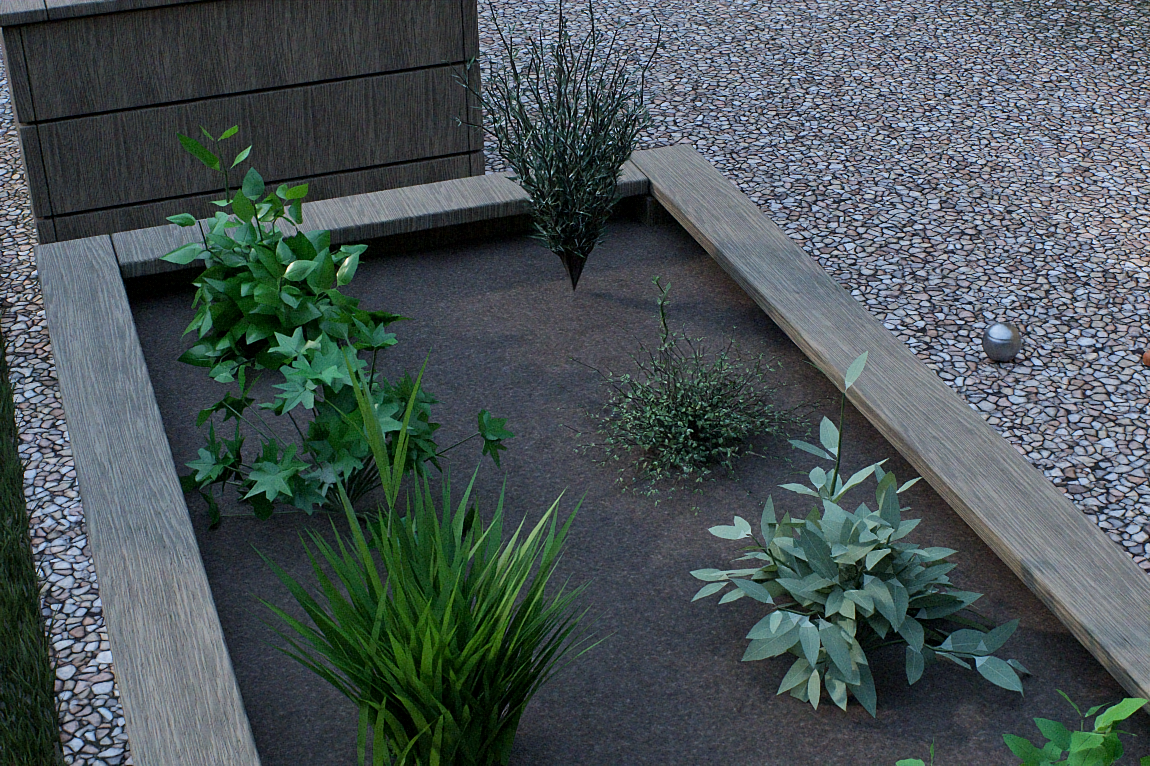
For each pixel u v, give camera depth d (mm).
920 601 1522
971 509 1581
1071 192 3908
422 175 3253
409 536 1370
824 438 1425
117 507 1610
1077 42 4750
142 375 1819
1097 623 1432
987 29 4852
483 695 1342
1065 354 3283
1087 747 1064
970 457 1651
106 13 2936
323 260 1920
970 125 4255
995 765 1386
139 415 1750
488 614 1306
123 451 1692
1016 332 3231
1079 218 3791
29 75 2934
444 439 1825
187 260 1960
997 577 1601
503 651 1350
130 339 1887
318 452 1798
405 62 3141
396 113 3180
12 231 3859
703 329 2015
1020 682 1448
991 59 4647
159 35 2975
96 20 2928
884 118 4304
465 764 1363
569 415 1855
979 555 1630
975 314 3426
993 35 4809
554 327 2022
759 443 1805
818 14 4986
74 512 2905
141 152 3059
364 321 1648
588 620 1559
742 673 1490
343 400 1605
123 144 3042
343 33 3079
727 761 1401
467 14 3137
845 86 4495
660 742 1419
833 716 1439
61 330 1908
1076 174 3993
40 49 2920
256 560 1646
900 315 3428
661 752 1409
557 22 4972
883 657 1503
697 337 1998
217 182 3130
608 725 1437
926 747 1404
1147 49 4694
